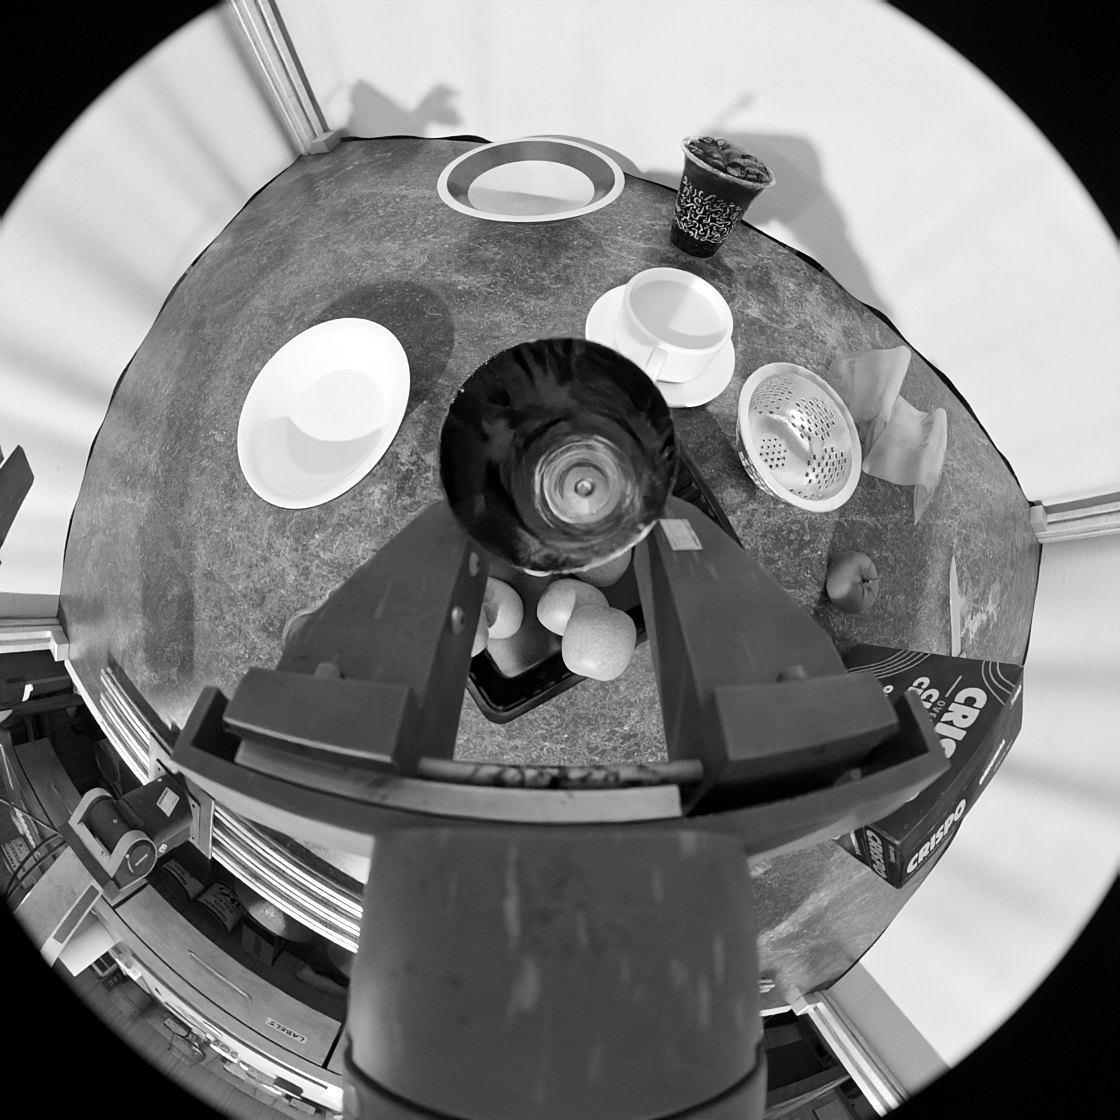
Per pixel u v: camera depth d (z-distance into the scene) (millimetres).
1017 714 123
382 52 174
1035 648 327
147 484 328
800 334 357
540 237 356
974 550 350
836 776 59
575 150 299
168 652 317
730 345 332
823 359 356
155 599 320
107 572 318
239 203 346
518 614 294
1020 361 217
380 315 345
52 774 261
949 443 358
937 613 342
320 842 57
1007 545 354
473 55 201
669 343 294
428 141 369
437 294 348
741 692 57
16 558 190
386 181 361
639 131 287
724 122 226
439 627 78
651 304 296
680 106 226
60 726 685
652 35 129
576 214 284
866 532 344
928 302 286
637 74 196
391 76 230
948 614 343
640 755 326
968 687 164
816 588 339
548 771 59
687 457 299
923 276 259
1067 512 268
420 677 68
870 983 230
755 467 283
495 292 349
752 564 93
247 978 284
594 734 327
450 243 353
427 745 65
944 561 346
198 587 323
